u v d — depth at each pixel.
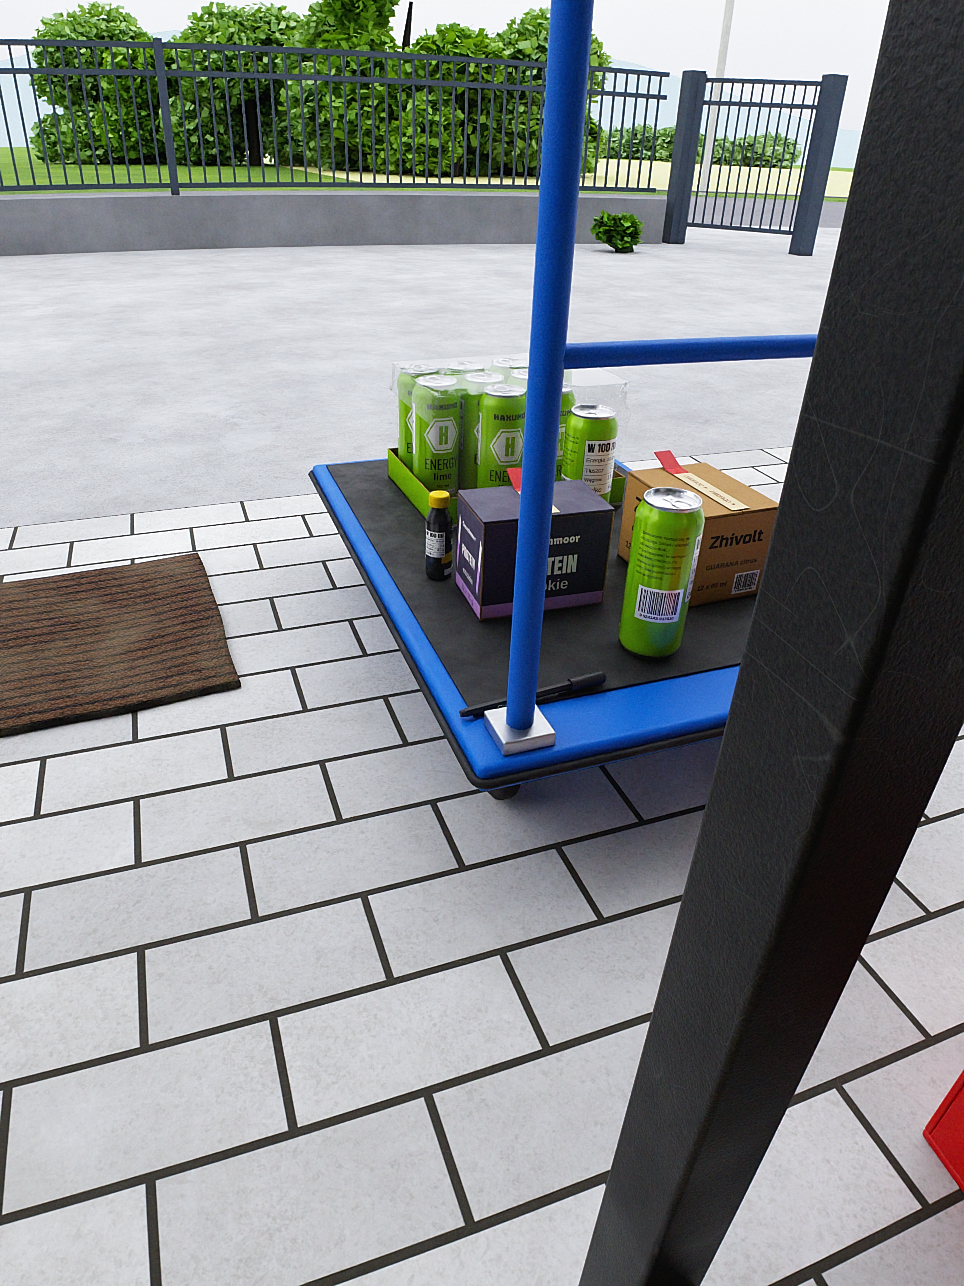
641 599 0.797
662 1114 0.294
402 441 1.187
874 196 0.147
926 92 0.133
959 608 0.168
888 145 0.142
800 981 0.232
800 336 0.616
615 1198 0.352
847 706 0.176
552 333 0.538
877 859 0.211
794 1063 0.263
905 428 0.150
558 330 0.538
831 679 0.179
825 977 0.237
